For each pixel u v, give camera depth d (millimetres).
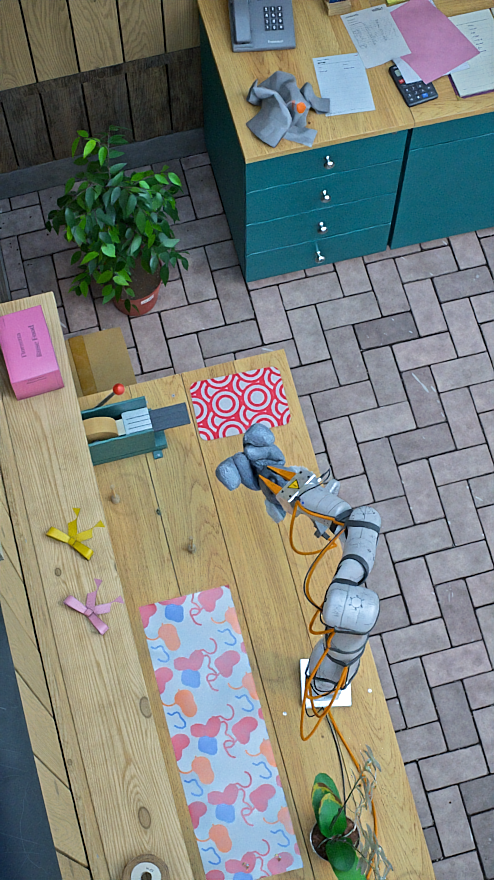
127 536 3734
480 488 4730
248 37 4192
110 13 4290
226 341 4913
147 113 4854
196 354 4897
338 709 3577
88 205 4231
